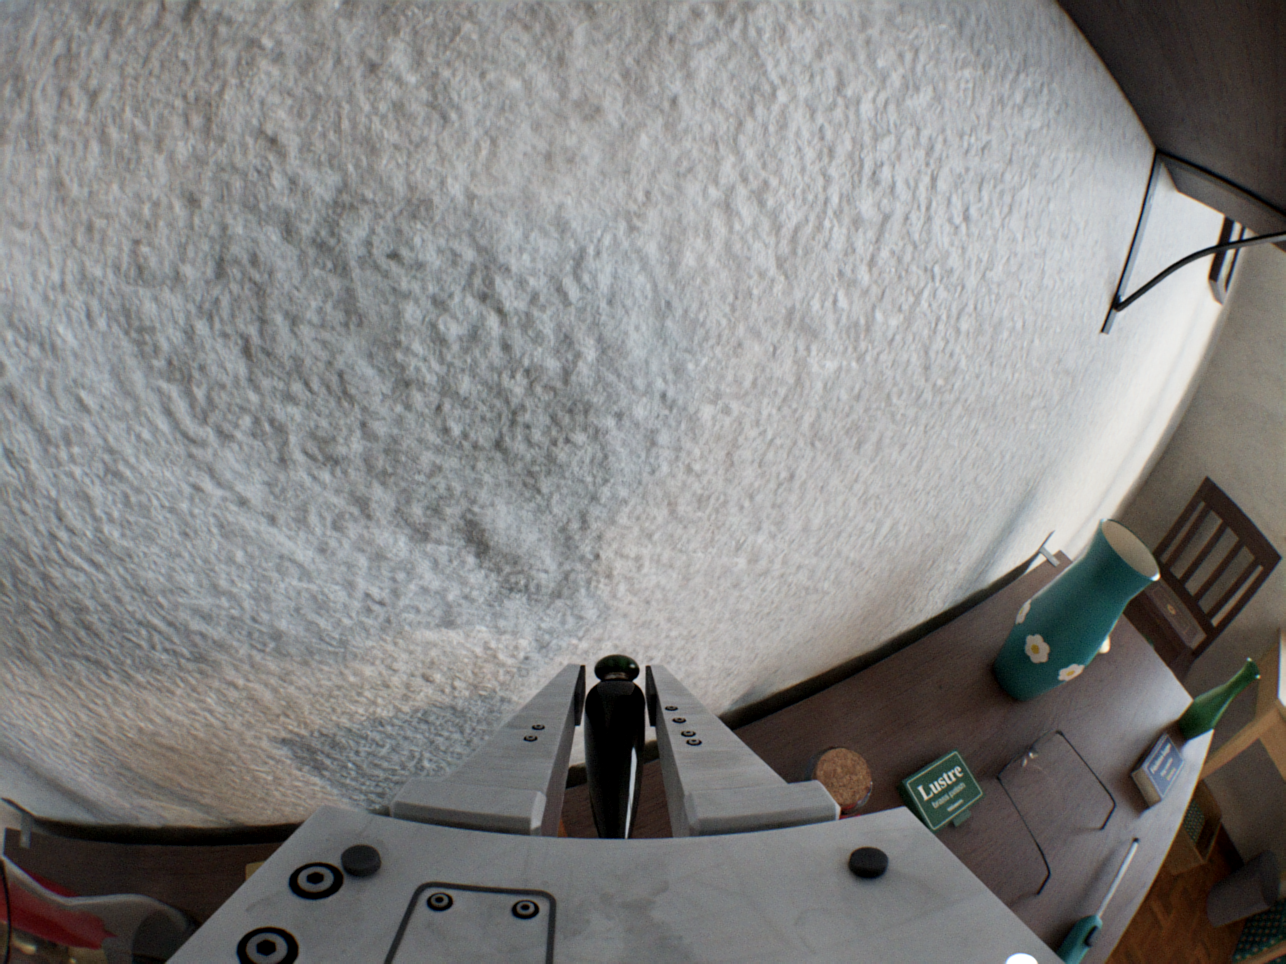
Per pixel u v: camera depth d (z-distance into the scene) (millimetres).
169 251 77
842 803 278
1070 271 220
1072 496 555
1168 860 653
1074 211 186
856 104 120
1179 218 240
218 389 107
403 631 201
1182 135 118
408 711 243
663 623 277
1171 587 972
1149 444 750
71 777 160
